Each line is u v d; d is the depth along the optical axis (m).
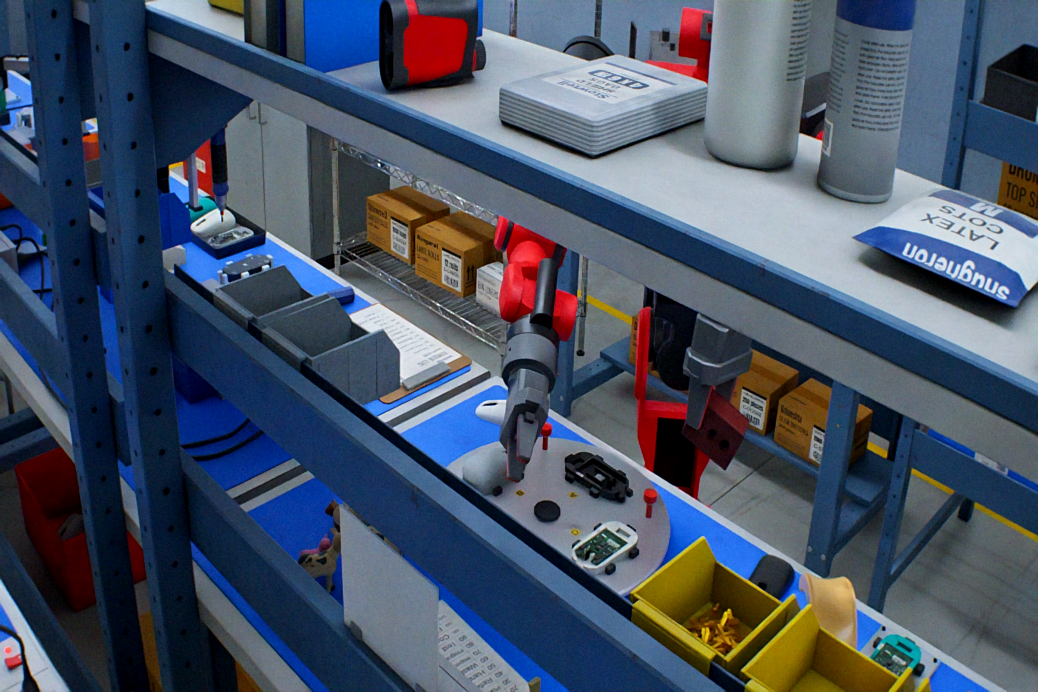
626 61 1.032
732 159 0.889
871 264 0.735
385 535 1.088
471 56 1.042
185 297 1.342
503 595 0.960
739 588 0.989
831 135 0.836
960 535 3.289
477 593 0.990
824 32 4.742
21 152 1.830
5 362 2.065
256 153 4.802
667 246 0.725
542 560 0.945
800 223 0.792
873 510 3.206
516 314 1.745
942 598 3.032
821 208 0.821
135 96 1.249
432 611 1.081
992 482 2.521
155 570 1.466
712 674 0.846
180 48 1.183
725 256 0.691
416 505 1.032
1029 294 0.708
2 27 6.230
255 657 1.436
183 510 1.470
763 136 0.874
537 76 0.971
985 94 2.320
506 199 0.835
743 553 1.663
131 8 1.213
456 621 1.512
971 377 0.578
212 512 1.412
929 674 1.427
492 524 0.985
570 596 0.906
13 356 2.080
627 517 1.675
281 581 1.300
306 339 1.335
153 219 1.315
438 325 4.347
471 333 3.950
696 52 1.685
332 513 1.628
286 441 1.202
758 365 3.547
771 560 1.606
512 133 0.936
